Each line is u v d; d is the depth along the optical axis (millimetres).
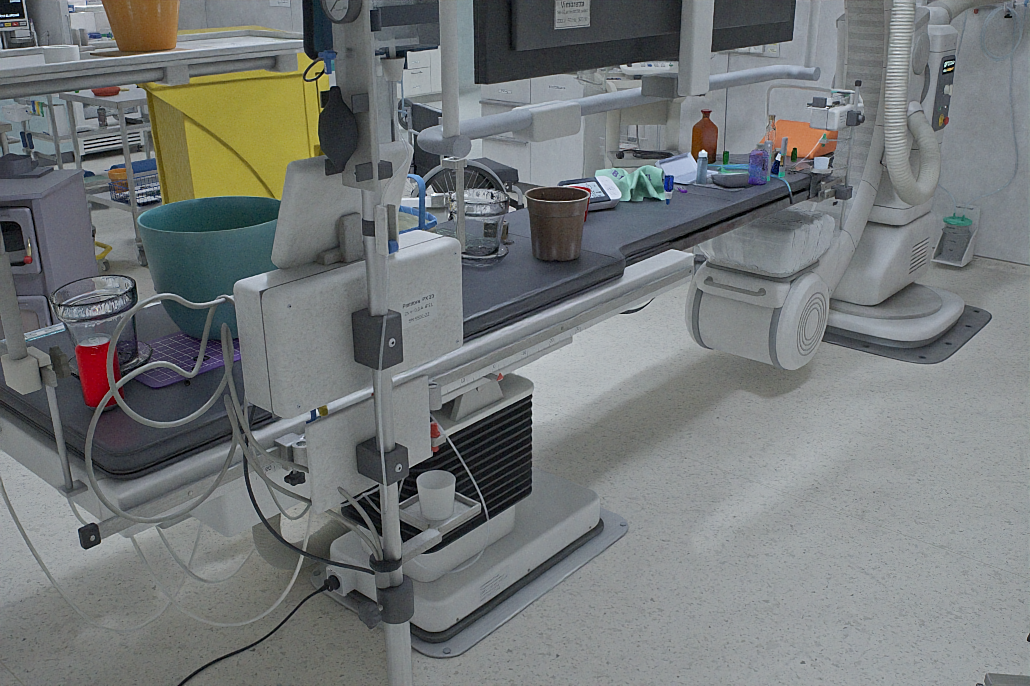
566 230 2411
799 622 2513
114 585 2672
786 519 2971
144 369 1206
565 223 2401
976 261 5351
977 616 2524
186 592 2644
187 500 1587
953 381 3911
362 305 1282
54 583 2159
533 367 4067
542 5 1944
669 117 5179
